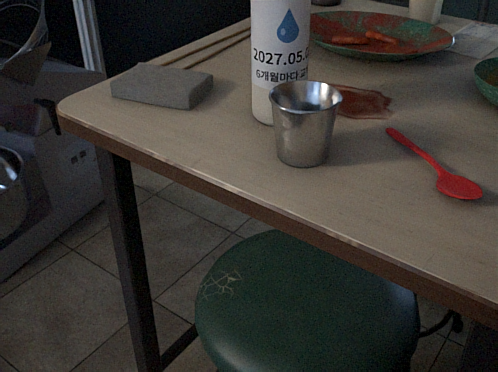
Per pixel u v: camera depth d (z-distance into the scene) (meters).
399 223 0.484
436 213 0.496
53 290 1.346
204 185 0.551
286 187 0.529
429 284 0.434
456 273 0.432
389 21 0.877
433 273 0.432
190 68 0.769
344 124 0.634
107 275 1.389
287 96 0.574
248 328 0.710
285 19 0.557
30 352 1.193
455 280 0.426
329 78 0.741
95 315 1.280
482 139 0.606
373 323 0.717
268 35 0.569
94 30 1.754
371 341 0.693
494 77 0.716
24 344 1.211
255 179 0.541
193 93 0.664
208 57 0.798
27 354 1.189
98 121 0.640
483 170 0.554
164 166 0.578
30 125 1.394
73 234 1.521
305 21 0.571
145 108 0.667
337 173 0.549
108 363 1.170
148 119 0.644
